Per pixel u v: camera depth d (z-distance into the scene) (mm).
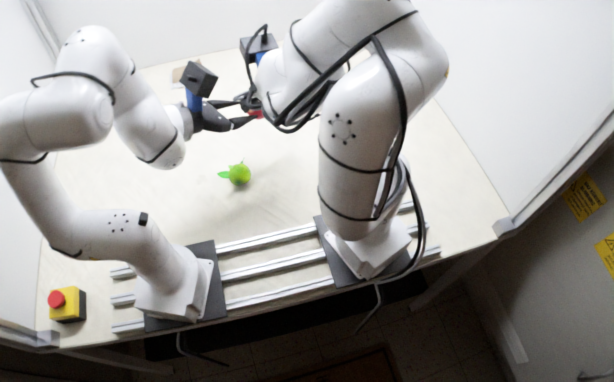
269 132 936
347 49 369
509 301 941
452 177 859
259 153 895
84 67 312
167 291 581
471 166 881
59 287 678
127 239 429
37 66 827
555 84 567
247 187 836
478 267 1079
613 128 432
